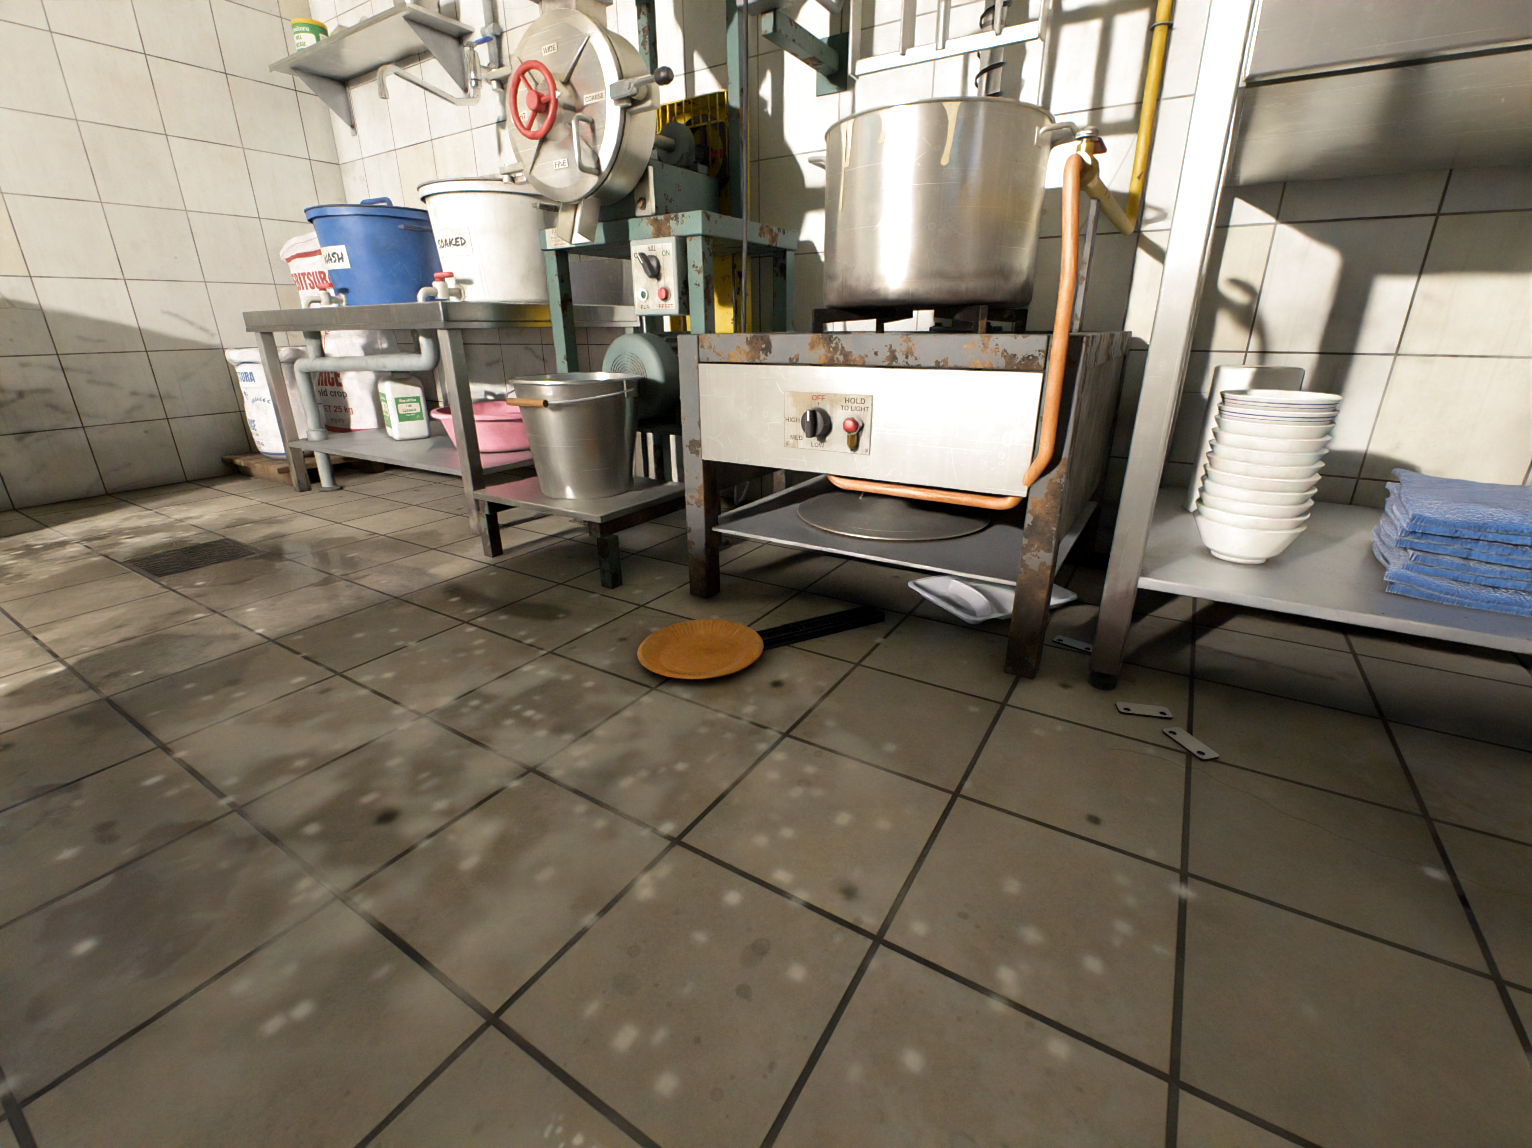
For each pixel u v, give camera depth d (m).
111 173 1.820
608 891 0.553
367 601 1.150
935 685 0.867
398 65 1.999
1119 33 1.092
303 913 0.532
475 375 2.248
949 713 0.804
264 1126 0.387
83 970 0.482
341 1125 0.388
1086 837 0.607
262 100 2.076
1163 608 1.095
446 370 1.390
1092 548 1.293
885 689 0.859
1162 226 1.142
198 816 0.640
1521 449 0.989
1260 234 1.076
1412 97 0.632
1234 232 1.093
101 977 0.477
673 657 0.944
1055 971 0.480
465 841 0.608
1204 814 0.633
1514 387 0.973
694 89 1.520
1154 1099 0.398
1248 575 0.790
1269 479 0.763
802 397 0.926
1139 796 0.659
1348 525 0.984
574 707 0.824
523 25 1.714
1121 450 1.282
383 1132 0.385
